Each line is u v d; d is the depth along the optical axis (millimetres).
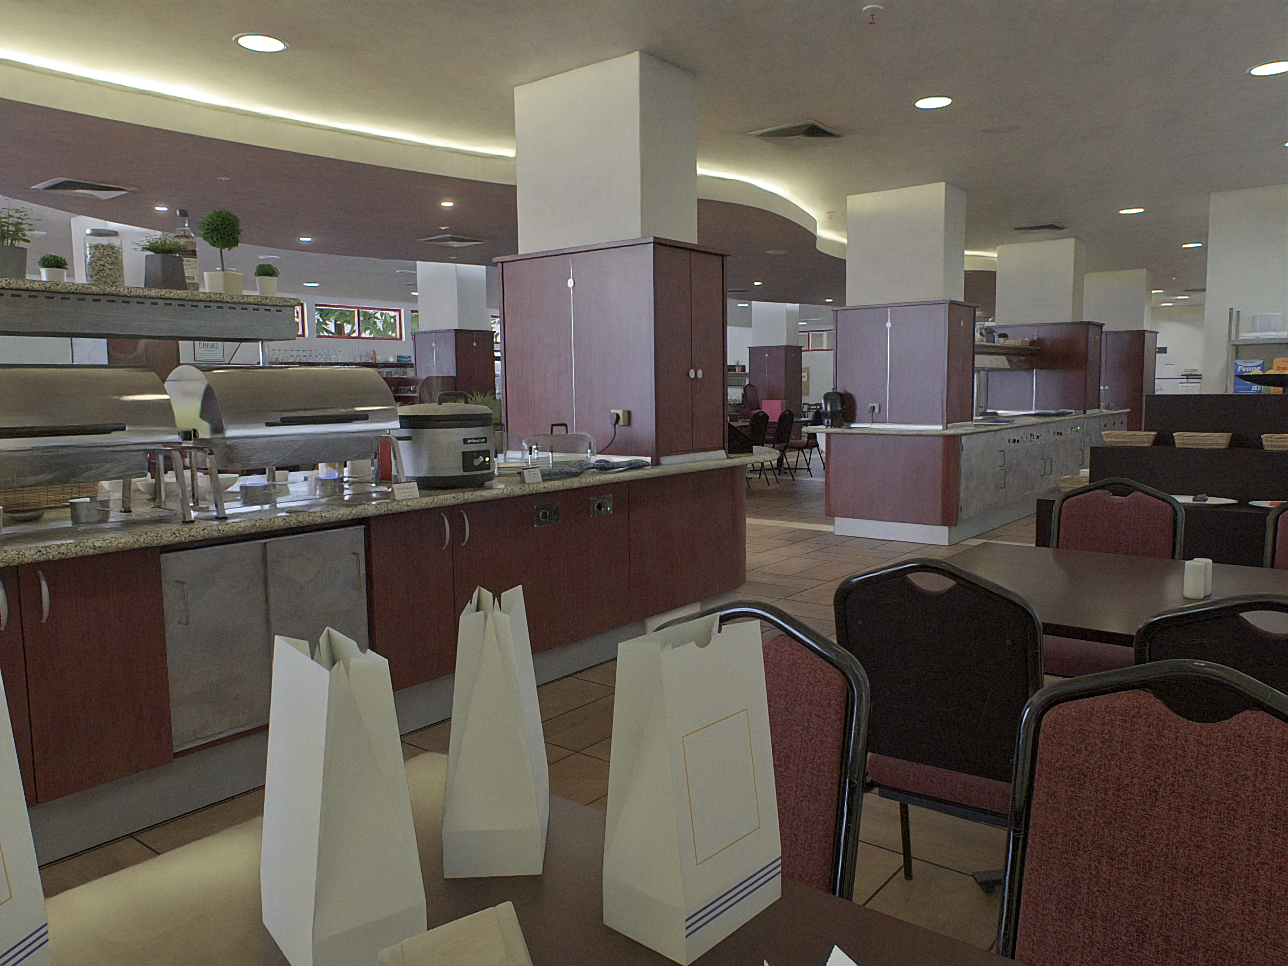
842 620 1880
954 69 4568
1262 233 7501
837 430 7550
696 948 853
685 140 4553
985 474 7583
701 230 8036
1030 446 8564
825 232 9485
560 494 3956
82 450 2443
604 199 4448
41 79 4299
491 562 3644
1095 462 4682
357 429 3044
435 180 5962
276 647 904
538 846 1002
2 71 4178
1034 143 6019
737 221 7612
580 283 4500
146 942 891
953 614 1745
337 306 15638
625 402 4393
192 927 915
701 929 857
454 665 3526
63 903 961
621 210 4391
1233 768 1036
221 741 2847
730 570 5021
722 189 6760
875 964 843
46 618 2421
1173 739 1076
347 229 7757
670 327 4348
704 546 4816
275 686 902
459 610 3531
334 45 4144
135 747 2630
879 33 4084
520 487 3518
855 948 867
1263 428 4451
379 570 3239
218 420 2713
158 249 2978
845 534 7775
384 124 5396
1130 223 9172
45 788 2457
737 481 5035
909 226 7338
